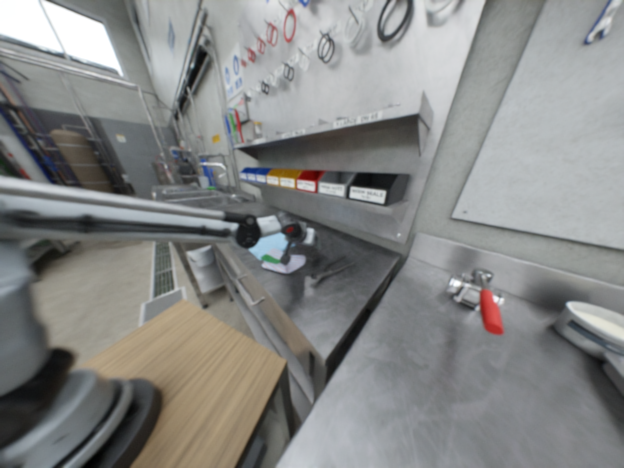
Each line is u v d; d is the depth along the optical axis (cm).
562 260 32.5
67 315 118.1
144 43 400.4
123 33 408.8
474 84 34.2
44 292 137.9
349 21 46.1
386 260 50.6
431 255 48.4
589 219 28.5
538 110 29.0
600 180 26.7
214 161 209.2
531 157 31.0
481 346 26.4
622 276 28.4
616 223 26.8
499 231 37.8
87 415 21.3
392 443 16.7
